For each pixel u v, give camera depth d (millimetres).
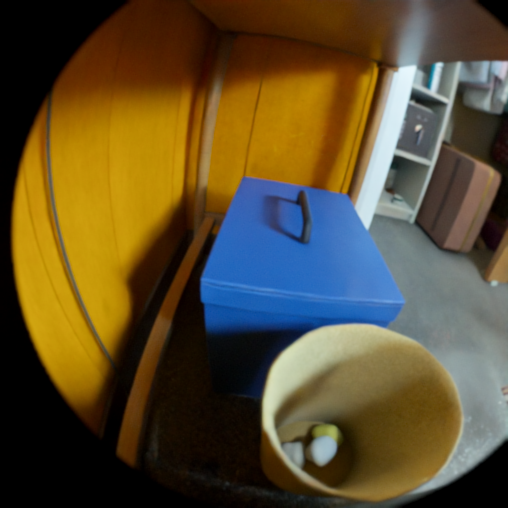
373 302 288
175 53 335
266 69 517
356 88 551
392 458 219
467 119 1430
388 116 576
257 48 488
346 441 344
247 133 592
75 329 200
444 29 180
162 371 392
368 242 410
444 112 1070
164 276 529
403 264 944
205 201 615
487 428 346
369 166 641
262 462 260
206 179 584
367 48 383
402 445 224
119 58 193
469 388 465
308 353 259
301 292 276
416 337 618
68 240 192
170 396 353
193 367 425
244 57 497
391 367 280
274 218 411
